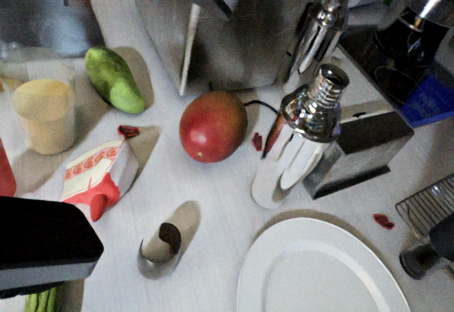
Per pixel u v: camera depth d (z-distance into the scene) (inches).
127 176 18.63
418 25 37.60
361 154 21.79
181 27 22.03
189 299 16.69
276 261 18.75
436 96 37.46
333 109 15.87
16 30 24.74
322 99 15.41
